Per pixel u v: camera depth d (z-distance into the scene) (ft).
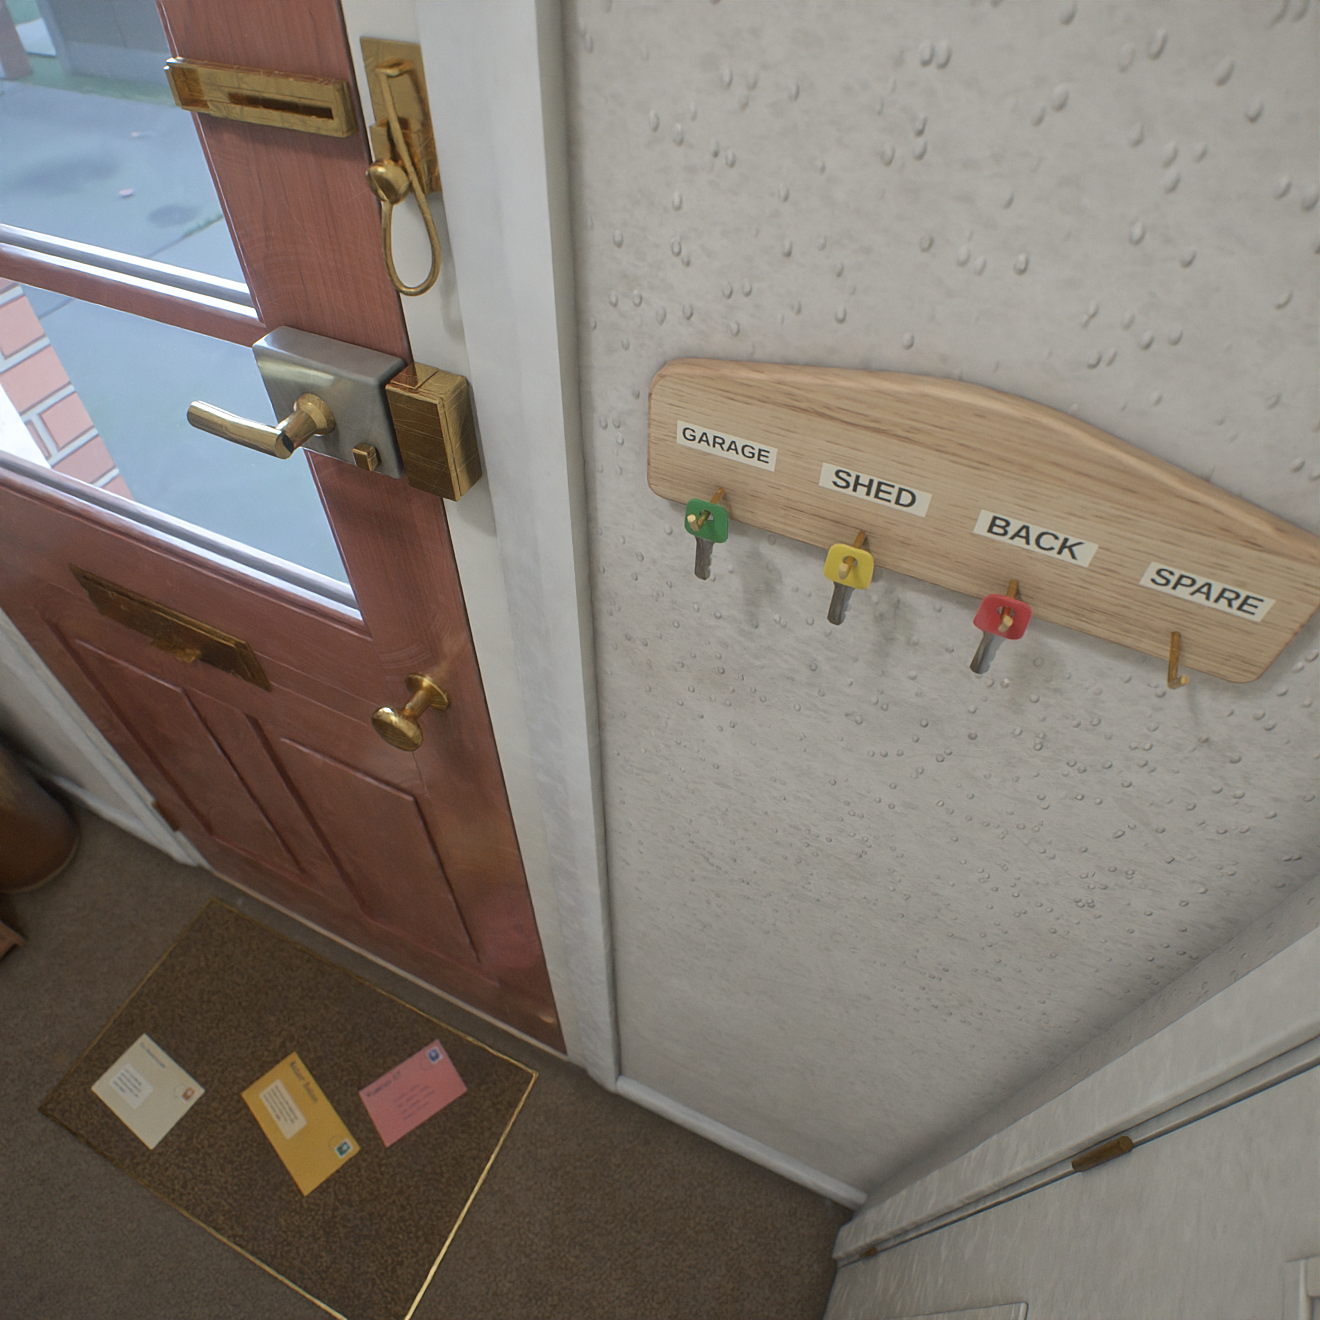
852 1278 3.900
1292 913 1.487
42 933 5.406
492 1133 4.738
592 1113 4.834
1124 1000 2.006
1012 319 1.038
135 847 5.831
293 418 1.545
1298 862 1.455
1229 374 0.970
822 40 0.912
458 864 3.364
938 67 0.884
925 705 1.590
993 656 1.296
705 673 1.810
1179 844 1.554
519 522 1.656
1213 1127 1.473
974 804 1.731
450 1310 4.199
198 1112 4.748
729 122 1.017
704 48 0.968
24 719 5.099
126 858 5.775
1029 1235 2.094
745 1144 4.525
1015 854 1.789
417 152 1.175
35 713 4.844
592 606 1.815
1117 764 1.483
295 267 1.490
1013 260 0.990
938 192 0.973
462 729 2.498
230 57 1.238
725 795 2.123
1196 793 1.449
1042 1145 2.130
